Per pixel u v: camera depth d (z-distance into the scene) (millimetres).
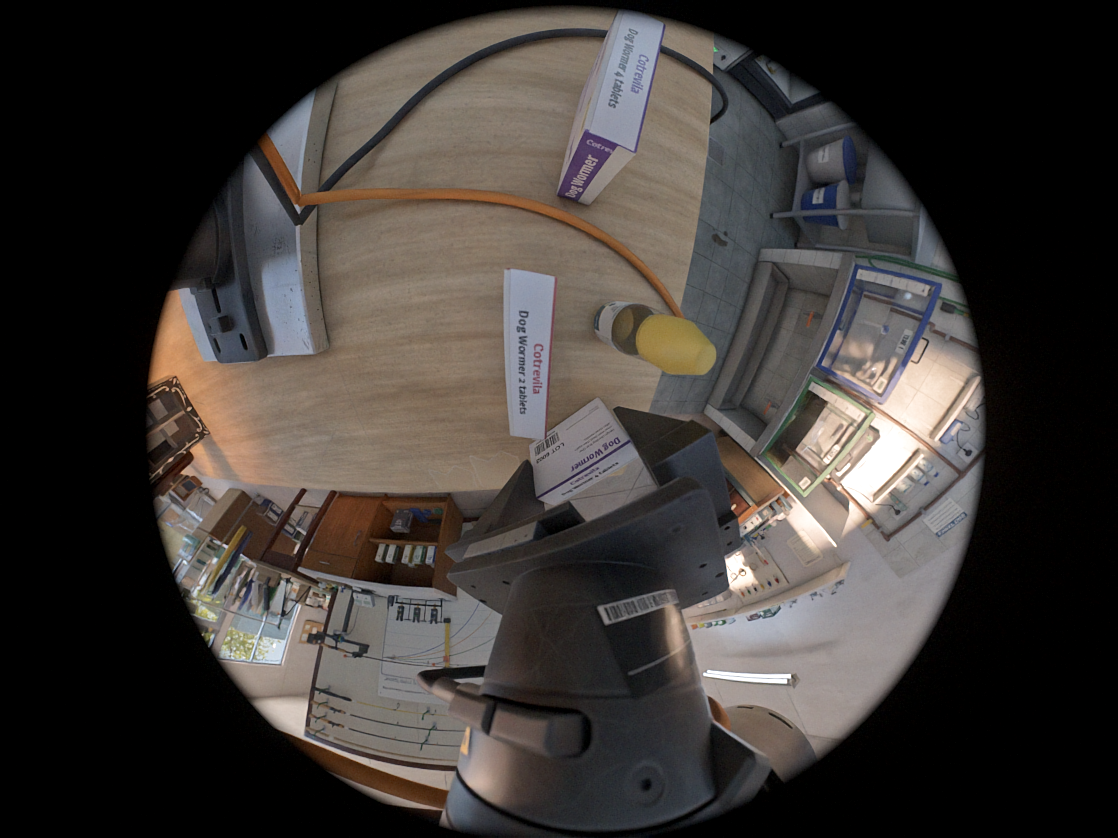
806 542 837
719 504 63
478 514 1714
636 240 99
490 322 116
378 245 65
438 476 187
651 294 125
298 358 78
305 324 60
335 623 586
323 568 644
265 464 105
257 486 786
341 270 63
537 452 173
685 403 1411
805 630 558
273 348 55
